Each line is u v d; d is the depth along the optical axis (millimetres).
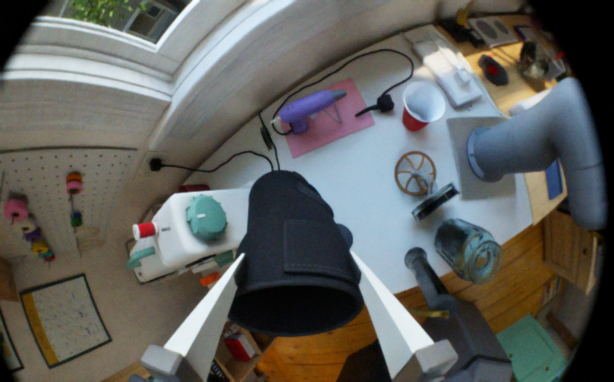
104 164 314
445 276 894
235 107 445
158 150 440
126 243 800
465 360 399
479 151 224
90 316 520
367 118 361
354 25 268
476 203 275
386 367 816
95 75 135
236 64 288
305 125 396
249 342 1132
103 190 392
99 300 615
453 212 306
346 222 419
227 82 327
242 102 437
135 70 212
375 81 336
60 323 332
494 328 668
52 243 354
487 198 259
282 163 469
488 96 208
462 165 271
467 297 814
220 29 224
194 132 437
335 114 391
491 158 191
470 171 264
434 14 199
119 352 566
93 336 478
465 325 558
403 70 300
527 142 90
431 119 255
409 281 366
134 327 729
